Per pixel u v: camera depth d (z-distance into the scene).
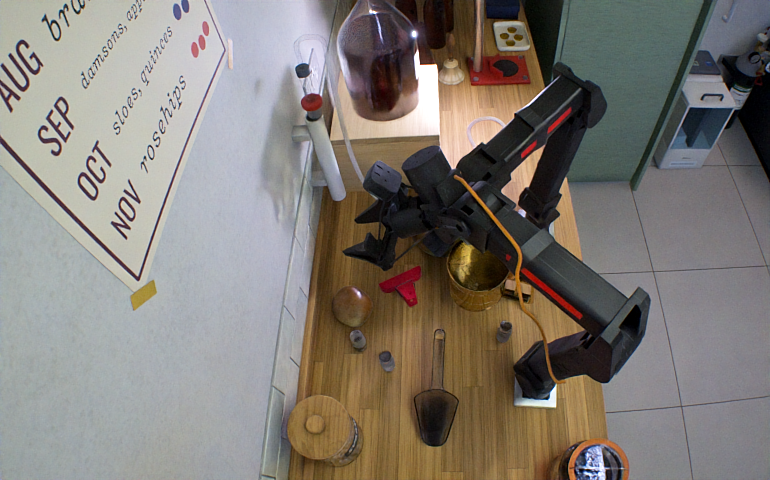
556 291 0.566
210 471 0.571
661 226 2.091
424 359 0.993
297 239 0.981
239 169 0.716
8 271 0.293
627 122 1.835
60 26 0.336
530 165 1.230
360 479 0.876
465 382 0.955
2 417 0.273
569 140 0.855
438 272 1.098
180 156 0.541
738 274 1.906
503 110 1.346
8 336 0.288
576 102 0.758
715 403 1.637
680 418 1.634
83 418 0.358
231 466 0.632
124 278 0.431
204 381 0.580
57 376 0.333
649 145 1.978
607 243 2.083
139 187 0.460
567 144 0.863
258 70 0.792
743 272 1.907
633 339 0.572
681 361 1.751
